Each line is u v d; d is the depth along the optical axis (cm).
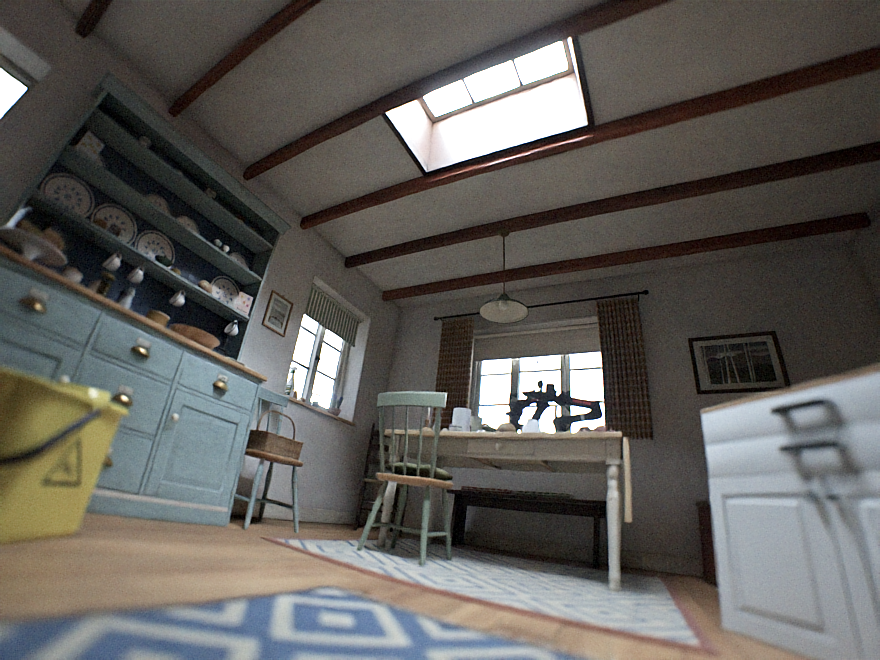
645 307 303.6
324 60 195.9
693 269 291.8
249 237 264.8
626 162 220.6
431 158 265.4
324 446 327.3
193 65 205.4
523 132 227.2
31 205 159.6
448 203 289.4
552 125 216.3
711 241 258.6
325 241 357.5
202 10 174.8
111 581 76.5
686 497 232.3
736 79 159.5
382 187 285.2
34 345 127.5
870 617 70.2
